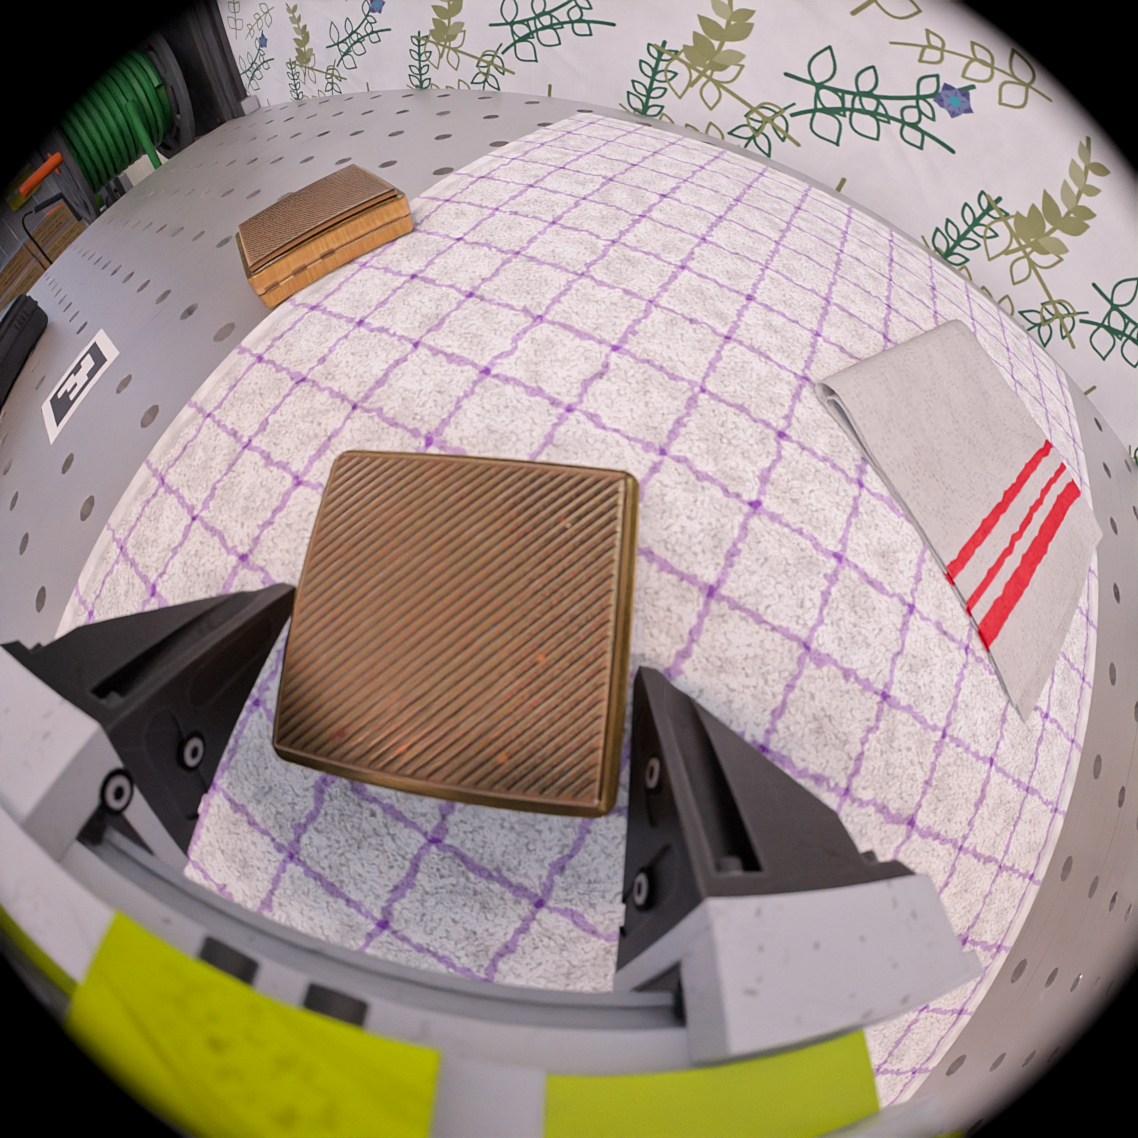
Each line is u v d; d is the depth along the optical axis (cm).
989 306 18.0
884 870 5.0
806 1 9.0
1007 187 11.9
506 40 19.3
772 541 12.1
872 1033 7.4
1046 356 17.4
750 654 11.1
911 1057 6.6
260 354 13.7
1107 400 16.1
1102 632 12.1
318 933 8.4
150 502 11.7
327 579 8.8
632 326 14.2
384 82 25.7
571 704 8.3
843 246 17.4
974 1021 7.0
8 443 13.1
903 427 13.0
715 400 13.4
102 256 19.4
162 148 37.5
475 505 9.4
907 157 15.3
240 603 8.4
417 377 13.3
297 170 20.0
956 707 10.8
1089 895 8.3
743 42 13.9
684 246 16.0
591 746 8.1
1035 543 12.3
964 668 11.1
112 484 12.3
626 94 21.5
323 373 13.3
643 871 6.5
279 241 12.8
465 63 22.3
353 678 8.3
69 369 14.6
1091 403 17.5
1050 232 11.8
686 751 8.1
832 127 16.7
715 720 8.7
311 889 8.8
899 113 12.9
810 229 17.6
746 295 15.2
